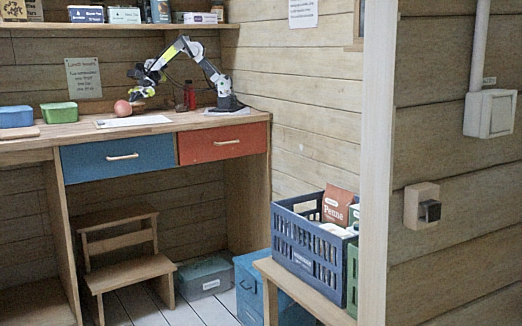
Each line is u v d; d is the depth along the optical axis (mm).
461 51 675
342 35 1748
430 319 774
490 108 670
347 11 1707
